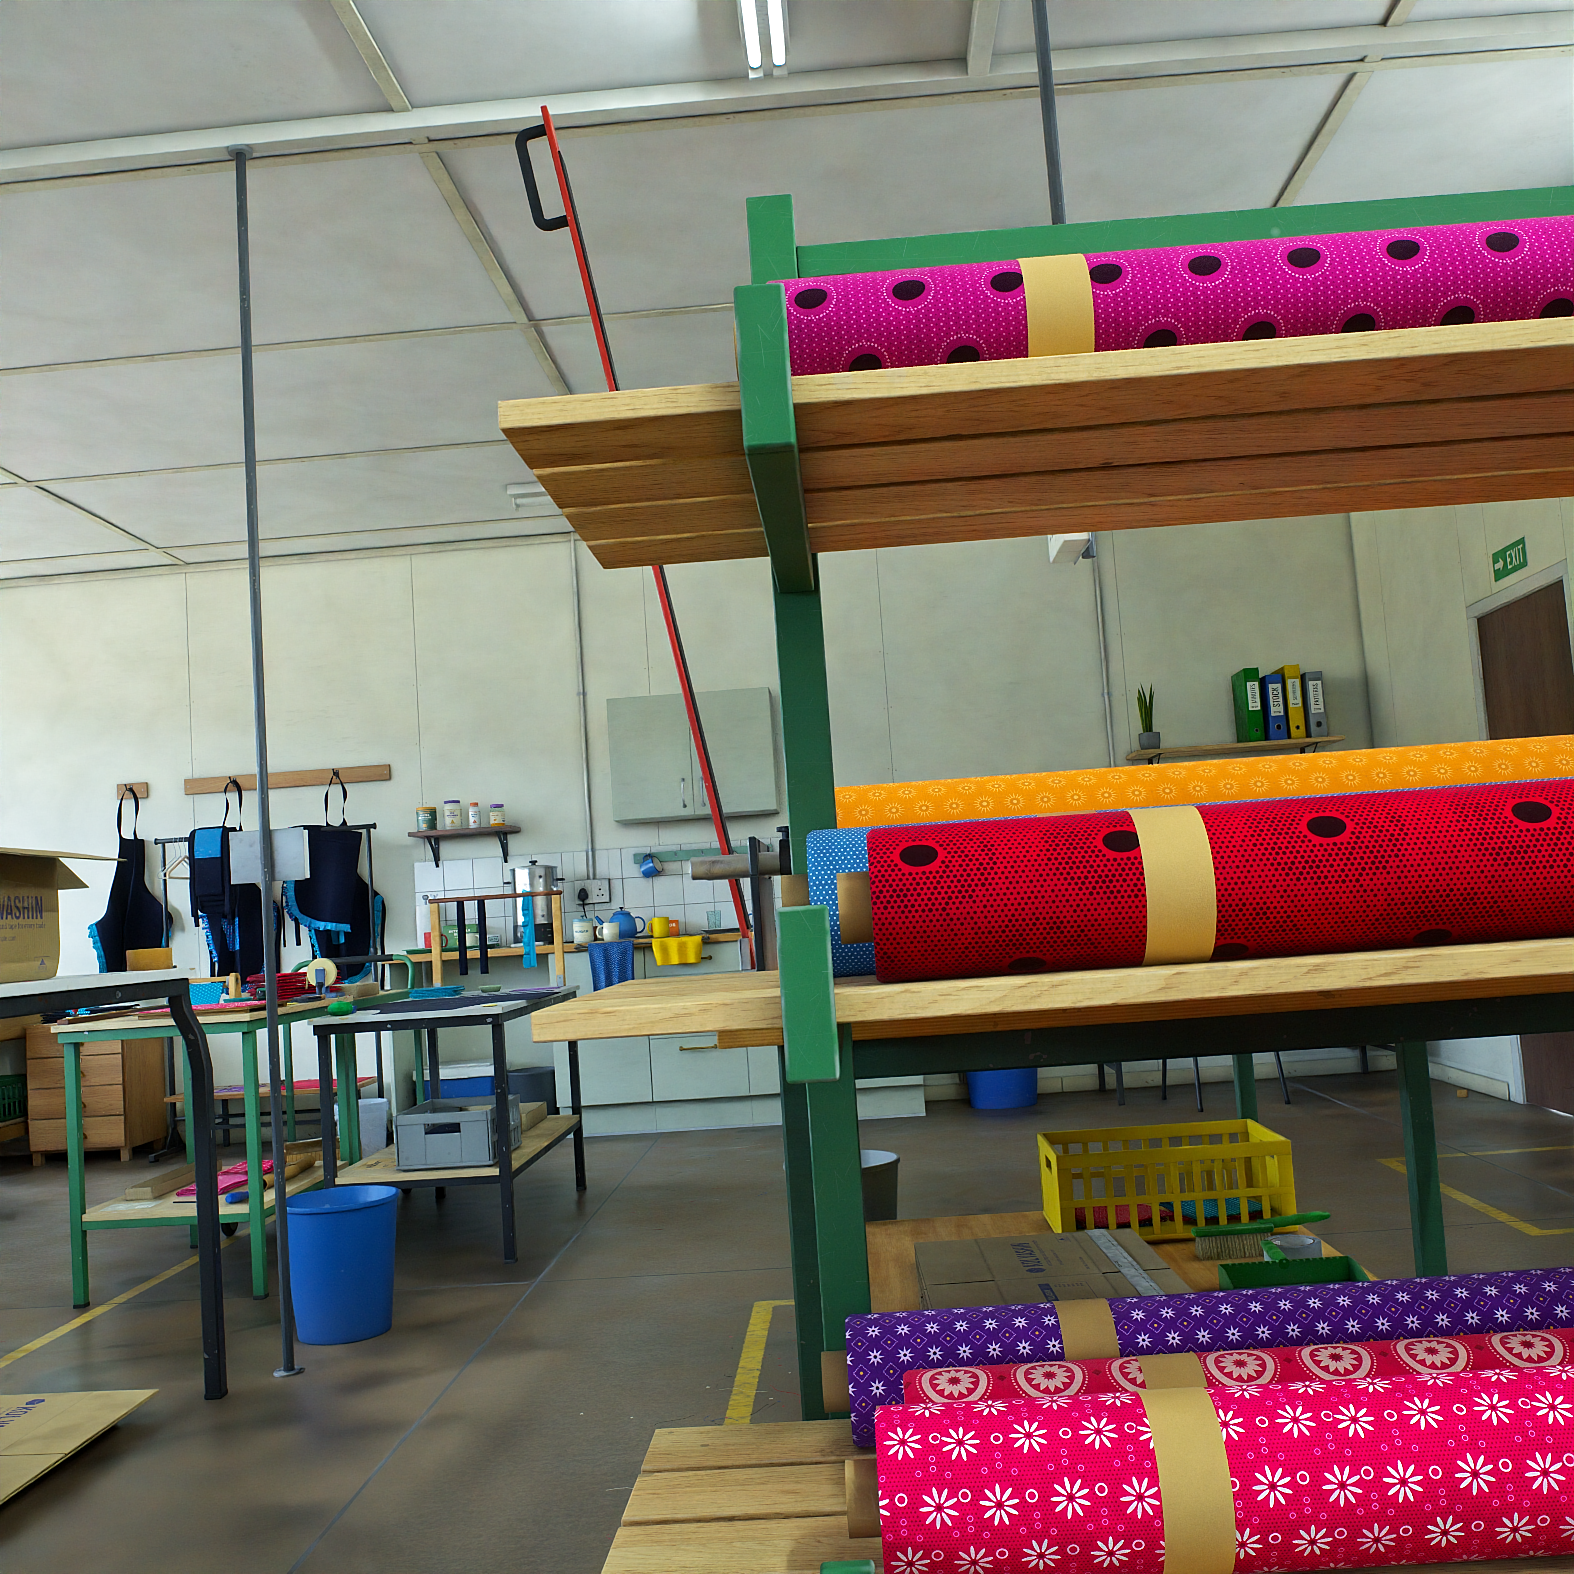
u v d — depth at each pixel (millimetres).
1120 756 7522
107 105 3526
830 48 3513
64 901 7708
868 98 3746
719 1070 6933
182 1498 2687
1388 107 3948
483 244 4386
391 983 7058
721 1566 936
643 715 7338
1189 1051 1355
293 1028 7604
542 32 3369
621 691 7660
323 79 3490
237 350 5033
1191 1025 1357
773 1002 853
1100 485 1099
